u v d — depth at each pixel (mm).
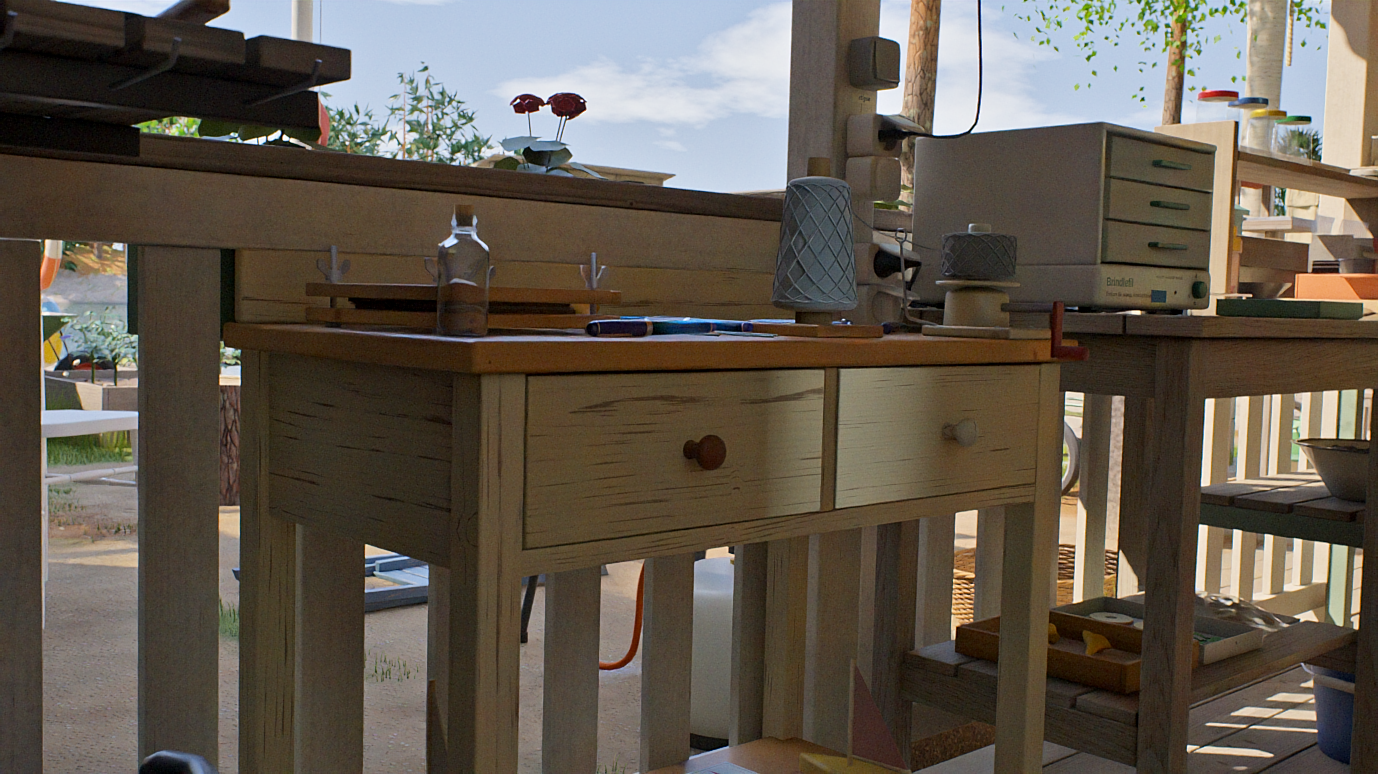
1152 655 1595
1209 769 2221
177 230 1226
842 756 1707
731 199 1700
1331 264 2467
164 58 754
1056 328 1404
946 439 1355
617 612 3220
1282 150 10901
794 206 1317
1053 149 1684
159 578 1247
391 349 1031
